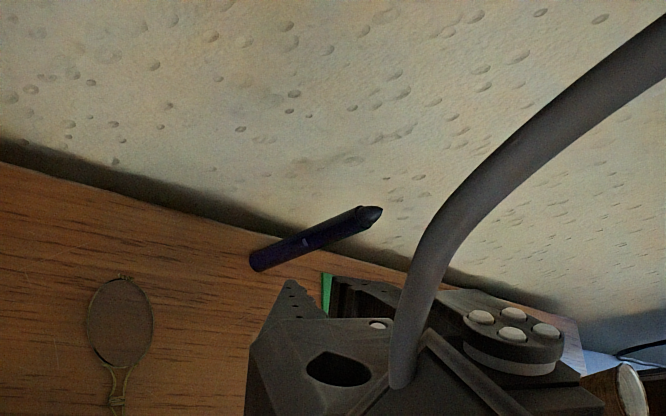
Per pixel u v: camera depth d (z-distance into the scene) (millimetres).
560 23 193
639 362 822
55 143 252
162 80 214
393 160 278
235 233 299
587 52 207
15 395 205
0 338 208
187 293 267
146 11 181
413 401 81
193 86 218
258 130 248
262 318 292
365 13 185
